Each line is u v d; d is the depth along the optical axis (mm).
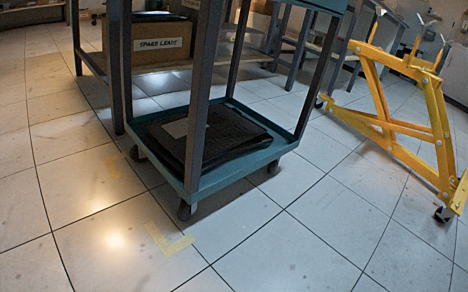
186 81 1453
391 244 675
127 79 627
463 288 535
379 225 740
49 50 1617
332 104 1376
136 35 948
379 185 932
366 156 1111
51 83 1139
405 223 764
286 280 537
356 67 1850
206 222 642
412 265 610
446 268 604
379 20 2283
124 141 858
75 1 1022
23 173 610
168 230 595
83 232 524
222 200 720
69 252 469
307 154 1023
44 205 550
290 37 1808
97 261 475
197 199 545
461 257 645
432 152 1337
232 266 547
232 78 936
